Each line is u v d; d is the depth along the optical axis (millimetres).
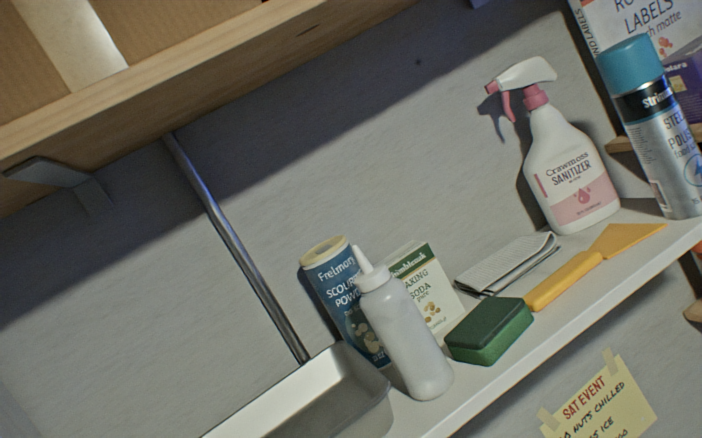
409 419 586
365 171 802
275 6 455
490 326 612
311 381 740
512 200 879
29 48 414
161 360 722
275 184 762
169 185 720
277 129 761
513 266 753
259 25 451
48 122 406
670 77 784
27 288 673
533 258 760
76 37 423
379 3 629
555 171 781
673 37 892
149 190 712
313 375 742
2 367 667
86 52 425
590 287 644
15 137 400
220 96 644
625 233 713
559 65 900
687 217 674
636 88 642
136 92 424
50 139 415
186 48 434
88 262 693
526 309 631
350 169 795
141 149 709
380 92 807
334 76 785
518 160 881
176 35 448
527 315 631
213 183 736
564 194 788
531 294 666
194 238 730
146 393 717
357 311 701
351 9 568
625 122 674
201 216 733
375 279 575
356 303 700
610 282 632
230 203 744
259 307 759
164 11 445
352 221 798
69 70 421
